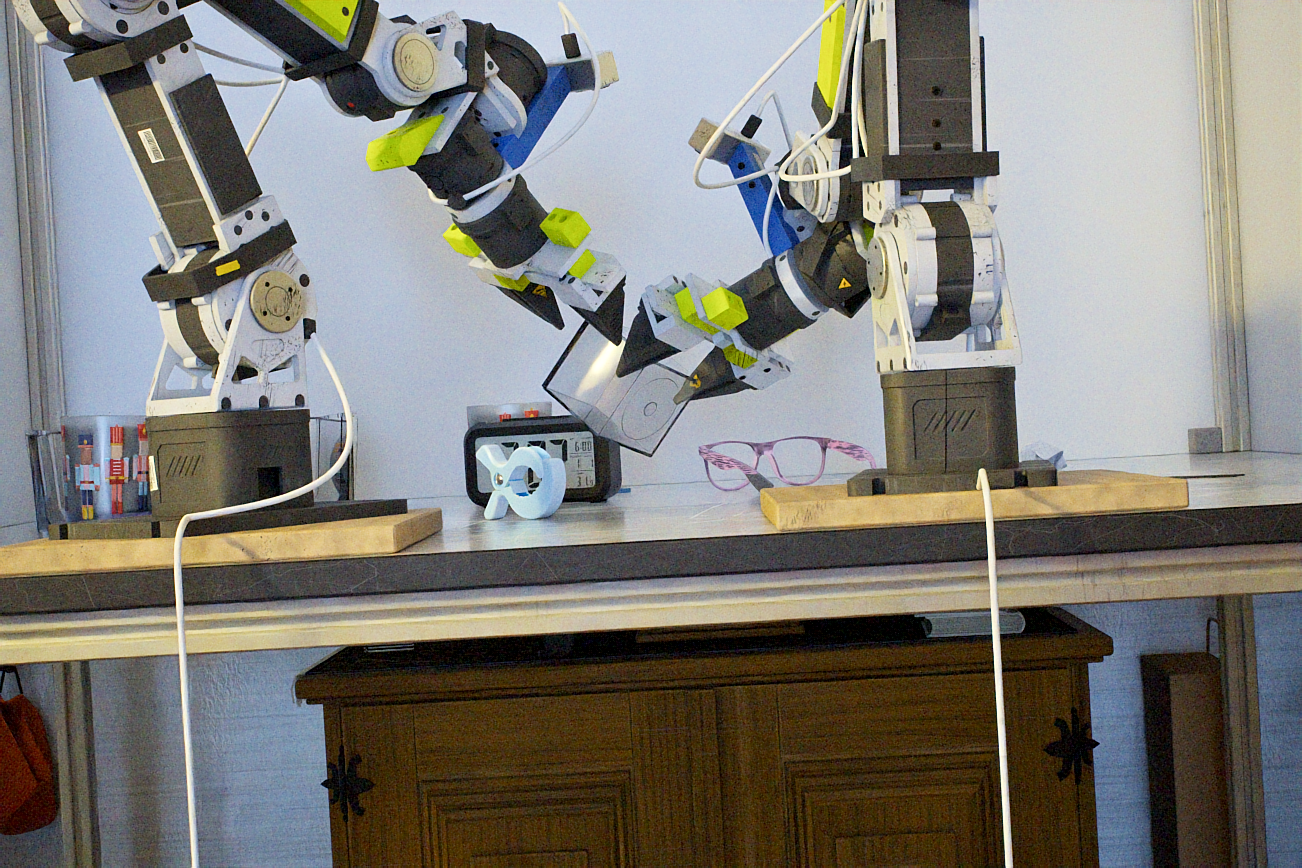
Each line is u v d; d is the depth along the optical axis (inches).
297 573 48.53
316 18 54.82
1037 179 87.34
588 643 95.07
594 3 87.54
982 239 52.64
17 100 86.80
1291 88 77.89
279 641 48.96
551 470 61.64
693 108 87.53
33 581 48.64
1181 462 77.78
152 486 53.24
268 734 106.42
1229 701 85.89
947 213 52.98
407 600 48.90
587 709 92.08
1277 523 48.15
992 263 52.61
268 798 106.47
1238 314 86.10
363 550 48.98
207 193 52.13
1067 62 87.25
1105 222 87.31
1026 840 91.42
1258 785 85.88
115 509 70.33
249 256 52.60
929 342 87.50
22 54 87.04
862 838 91.06
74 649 49.04
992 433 51.76
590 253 60.58
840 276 62.07
